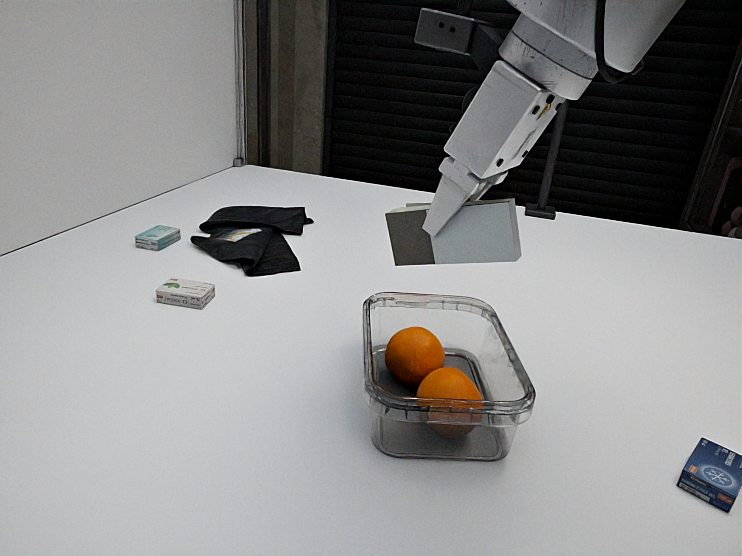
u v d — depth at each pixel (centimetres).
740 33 274.7
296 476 41.5
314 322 63.4
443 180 39.9
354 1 323.8
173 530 36.4
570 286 79.2
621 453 47.0
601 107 305.2
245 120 126.5
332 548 36.1
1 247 73.0
